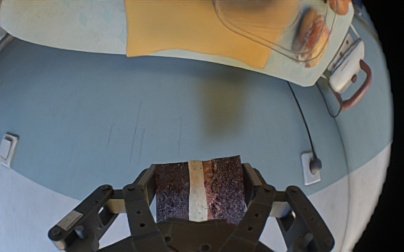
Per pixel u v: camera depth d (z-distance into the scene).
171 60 0.389
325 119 0.298
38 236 0.145
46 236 0.150
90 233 0.055
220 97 0.322
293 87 0.366
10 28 0.206
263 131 0.275
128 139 0.264
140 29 0.264
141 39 0.285
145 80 0.344
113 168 0.235
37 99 0.315
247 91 0.337
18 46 0.561
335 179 0.179
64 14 0.220
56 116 0.287
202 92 0.328
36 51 0.471
